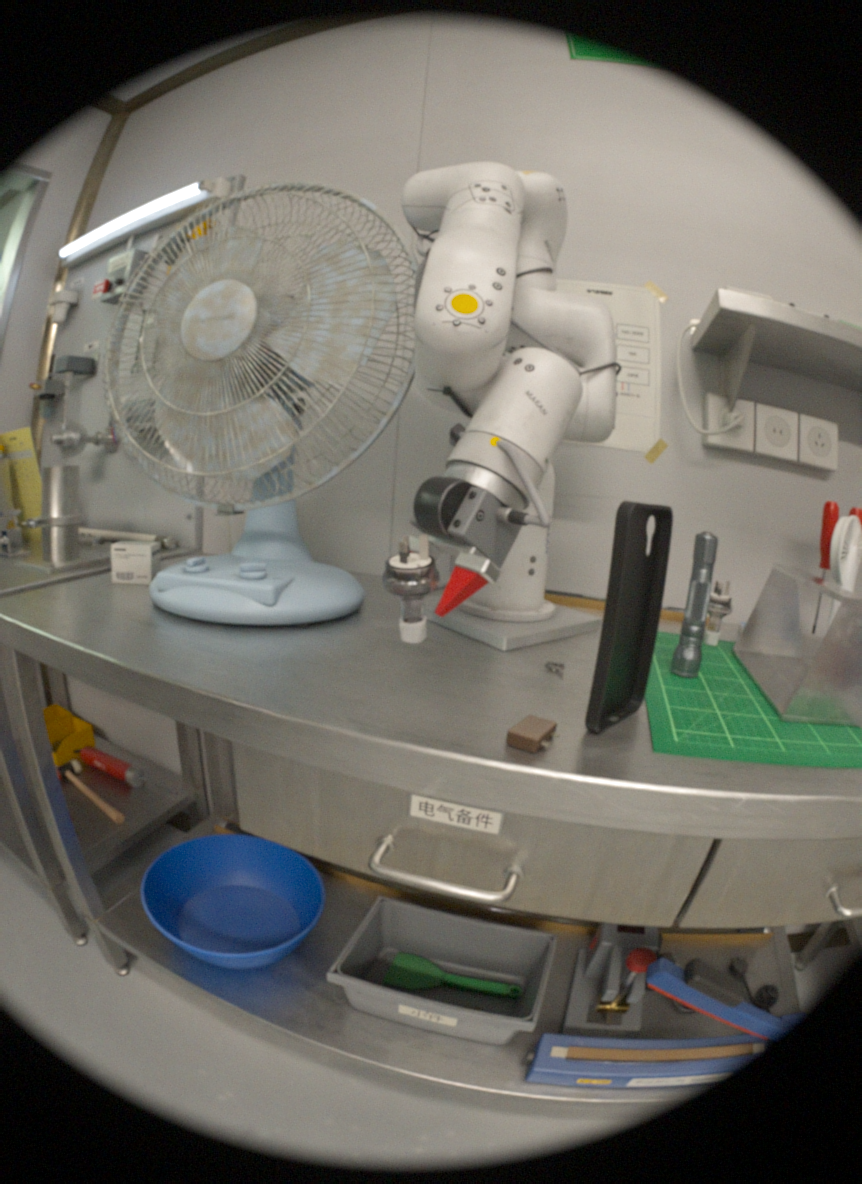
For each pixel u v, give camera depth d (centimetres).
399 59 73.5
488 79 69.6
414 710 41.1
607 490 82.9
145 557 73.9
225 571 62.5
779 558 74.1
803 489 70.3
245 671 46.1
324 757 38.1
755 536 75.1
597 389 56.8
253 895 87.1
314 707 40.3
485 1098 56.4
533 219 54.6
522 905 38.4
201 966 66.6
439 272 37.0
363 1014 61.9
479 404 44.6
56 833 64.5
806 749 32.5
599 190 70.8
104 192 108.1
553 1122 48.4
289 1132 45.7
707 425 71.7
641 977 55.9
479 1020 52.7
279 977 67.8
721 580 78.6
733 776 30.5
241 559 67.8
